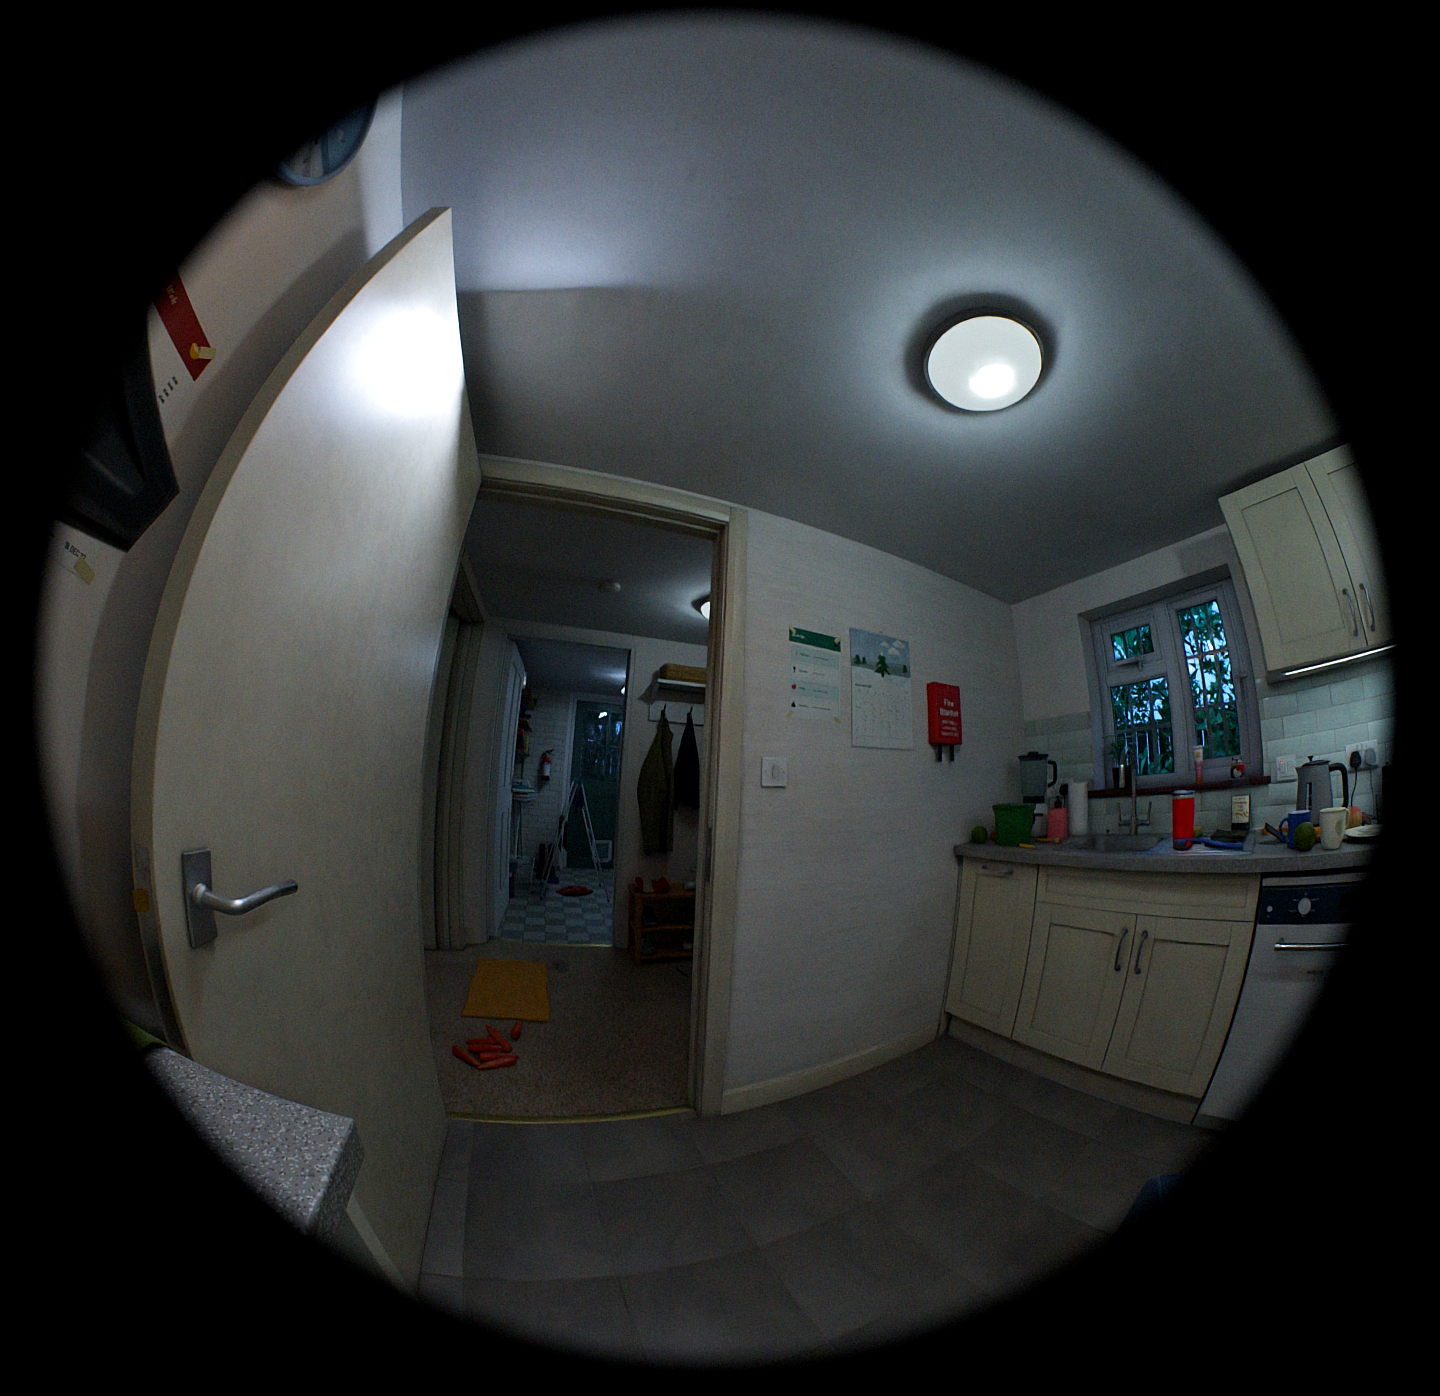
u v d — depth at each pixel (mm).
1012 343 584
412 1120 514
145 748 154
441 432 710
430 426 647
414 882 855
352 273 339
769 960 1183
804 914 1252
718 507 1373
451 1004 1430
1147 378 544
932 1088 1024
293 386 249
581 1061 1242
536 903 3188
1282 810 606
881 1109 965
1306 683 561
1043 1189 409
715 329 746
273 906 311
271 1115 89
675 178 399
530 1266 319
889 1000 1314
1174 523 997
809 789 1332
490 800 2439
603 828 4896
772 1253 430
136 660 192
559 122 263
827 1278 334
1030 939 1141
